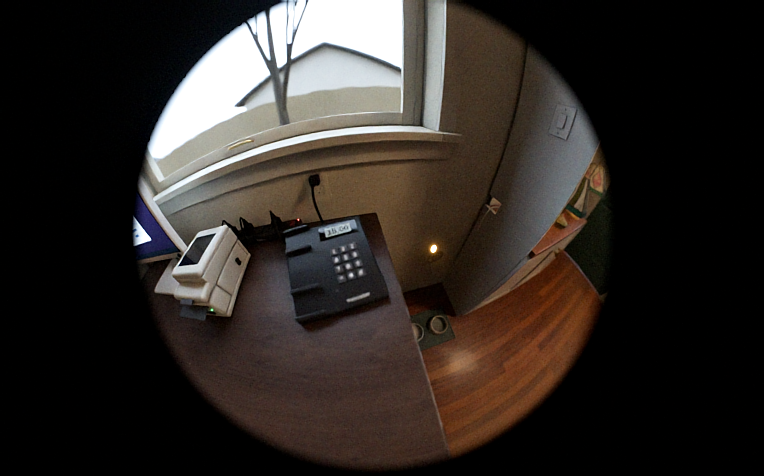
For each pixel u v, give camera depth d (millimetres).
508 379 491
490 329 759
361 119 398
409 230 616
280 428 103
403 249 696
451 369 628
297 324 246
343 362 201
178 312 201
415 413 135
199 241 234
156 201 219
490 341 701
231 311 236
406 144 366
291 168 347
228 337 200
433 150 387
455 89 272
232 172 301
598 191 312
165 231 169
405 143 364
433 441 96
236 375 150
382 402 152
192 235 388
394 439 106
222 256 250
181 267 177
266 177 343
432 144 375
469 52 207
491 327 767
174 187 254
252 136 344
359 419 132
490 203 567
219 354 168
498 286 530
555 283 871
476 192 544
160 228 159
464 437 315
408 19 197
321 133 356
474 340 730
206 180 265
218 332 201
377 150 365
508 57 198
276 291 295
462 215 621
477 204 593
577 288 754
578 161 174
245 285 299
